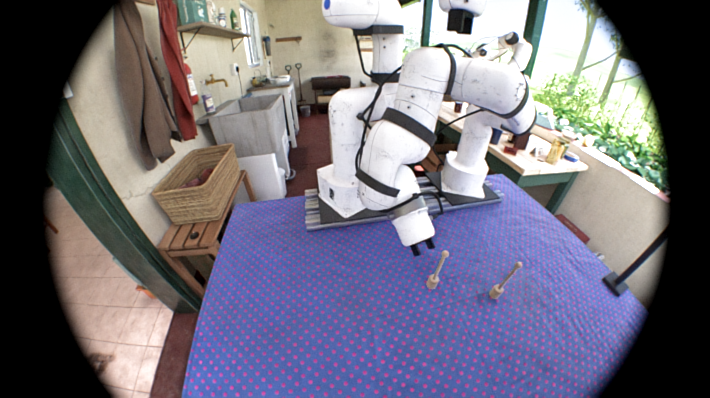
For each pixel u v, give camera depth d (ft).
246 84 7.819
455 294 1.283
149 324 3.167
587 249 1.476
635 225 2.305
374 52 1.417
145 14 2.225
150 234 2.661
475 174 1.810
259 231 1.760
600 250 2.968
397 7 1.126
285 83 8.341
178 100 3.214
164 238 2.867
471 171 1.841
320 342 1.068
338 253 1.580
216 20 4.057
